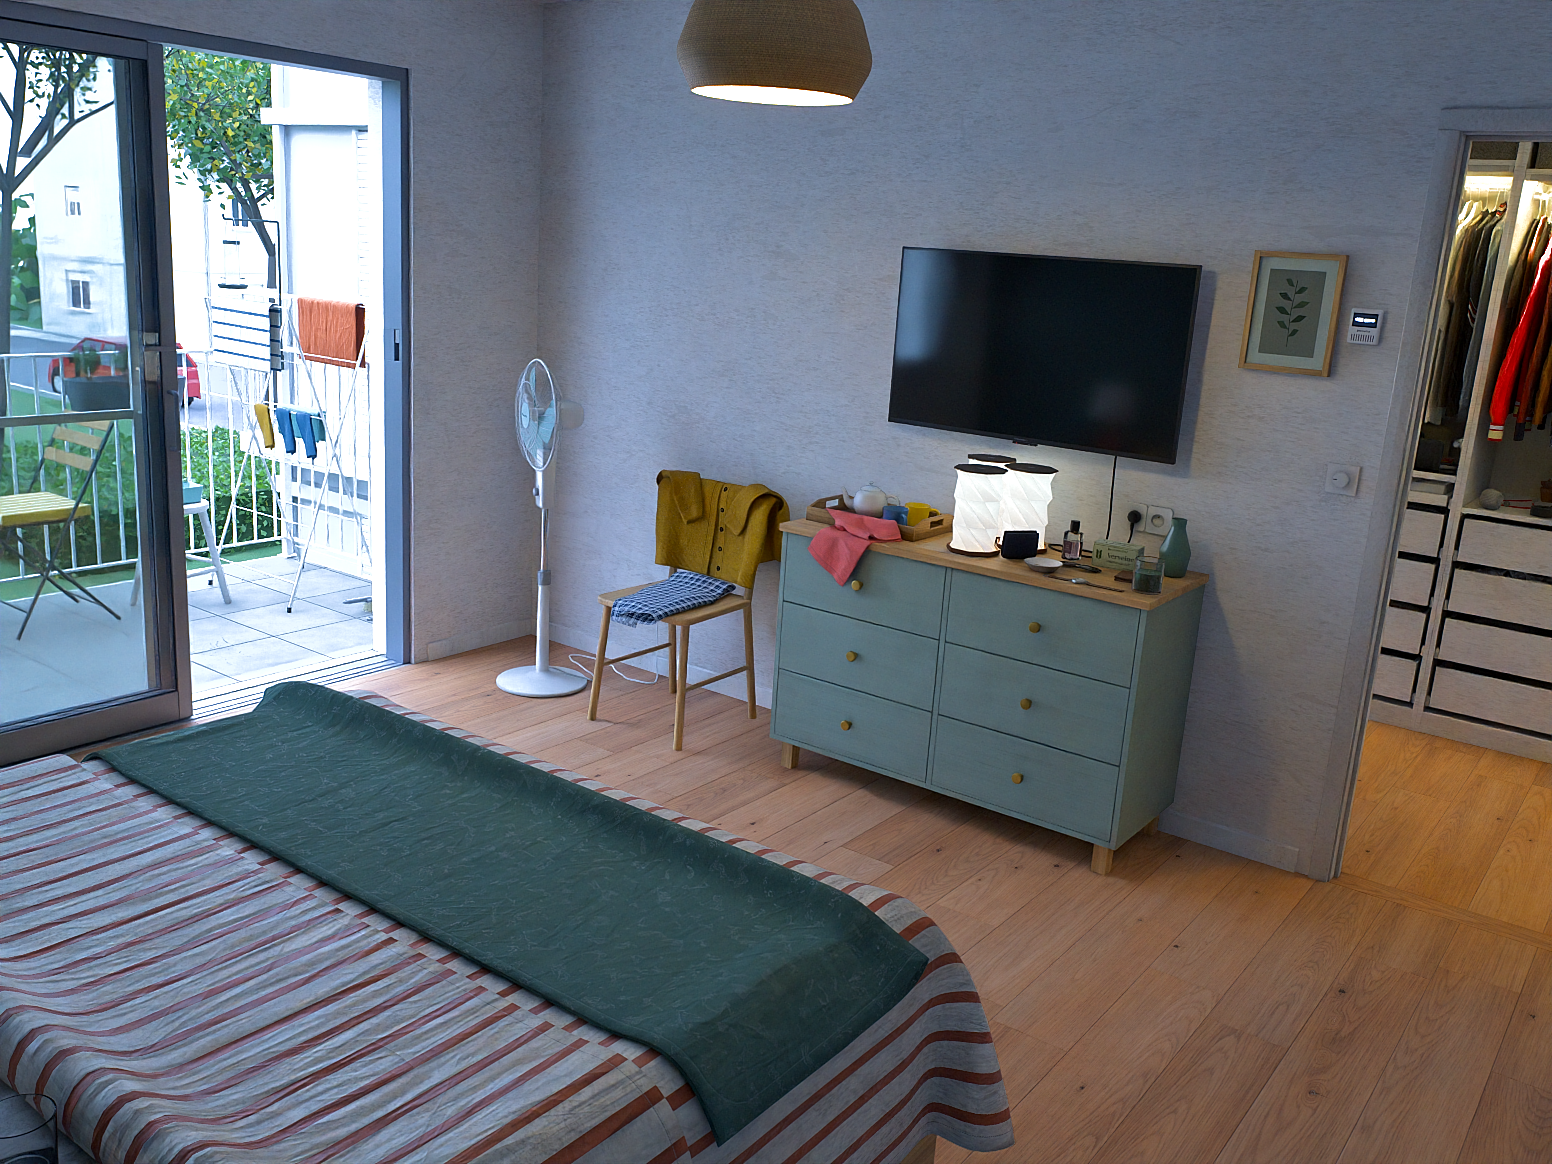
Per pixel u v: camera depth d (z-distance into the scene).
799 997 2.024
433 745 2.770
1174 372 3.790
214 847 2.320
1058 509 4.150
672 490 4.831
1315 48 3.508
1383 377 3.536
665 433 5.060
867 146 4.348
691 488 4.792
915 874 3.717
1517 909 3.739
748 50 2.613
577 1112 1.679
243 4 4.136
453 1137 1.615
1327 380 3.621
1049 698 3.759
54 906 2.096
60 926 2.039
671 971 2.052
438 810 2.555
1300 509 3.717
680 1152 1.730
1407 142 3.415
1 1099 1.717
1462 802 4.484
